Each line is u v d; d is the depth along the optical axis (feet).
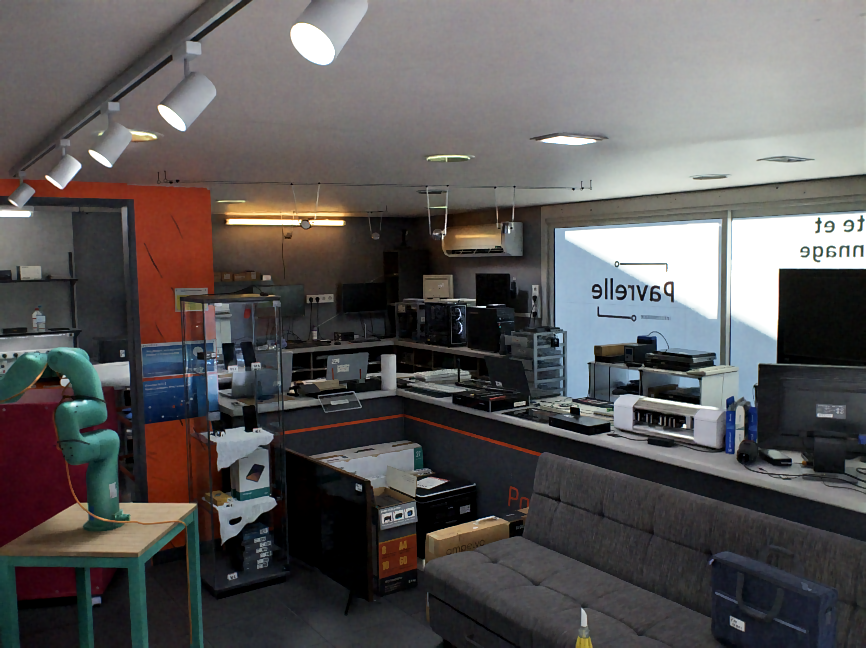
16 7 4.484
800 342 15.481
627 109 7.944
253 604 13.260
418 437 16.806
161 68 5.496
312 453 16.053
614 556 11.028
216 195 17.339
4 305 20.954
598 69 6.218
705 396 16.850
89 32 4.993
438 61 5.881
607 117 8.385
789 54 5.846
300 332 25.851
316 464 13.809
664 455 11.089
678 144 10.533
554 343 20.699
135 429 14.850
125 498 18.468
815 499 9.272
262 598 13.491
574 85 6.786
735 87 6.977
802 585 7.951
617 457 12.129
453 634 11.016
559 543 11.897
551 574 10.938
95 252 22.157
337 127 8.729
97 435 8.185
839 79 6.722
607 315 20.890
